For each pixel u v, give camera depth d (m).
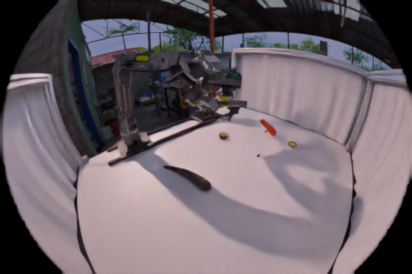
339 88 0.458
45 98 0.212
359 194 0.192
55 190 0.177
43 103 0.200
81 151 0.862
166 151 0.589
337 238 0.131
